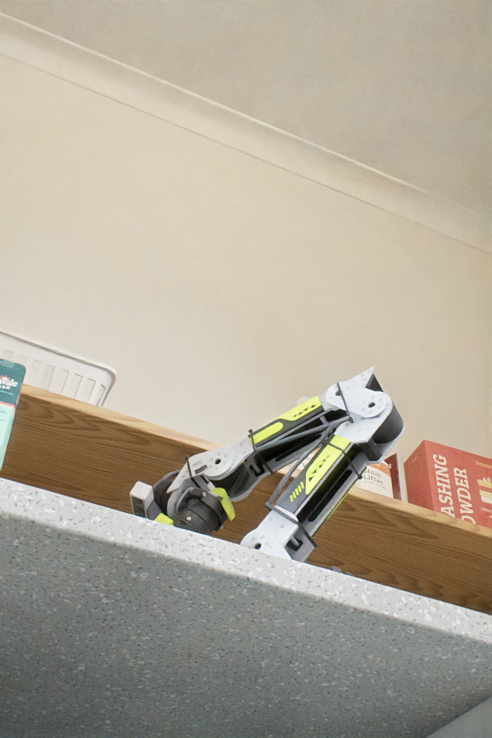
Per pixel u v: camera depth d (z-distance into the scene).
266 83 2.522
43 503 0.809
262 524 1.207
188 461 1.348
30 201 2.054
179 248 2.173
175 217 2.250
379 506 1.502
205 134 2.567
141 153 2.376
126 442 1.405
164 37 2.435
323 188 2.662
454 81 2.495
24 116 2.264
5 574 0.860
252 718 1.079
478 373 2.361
